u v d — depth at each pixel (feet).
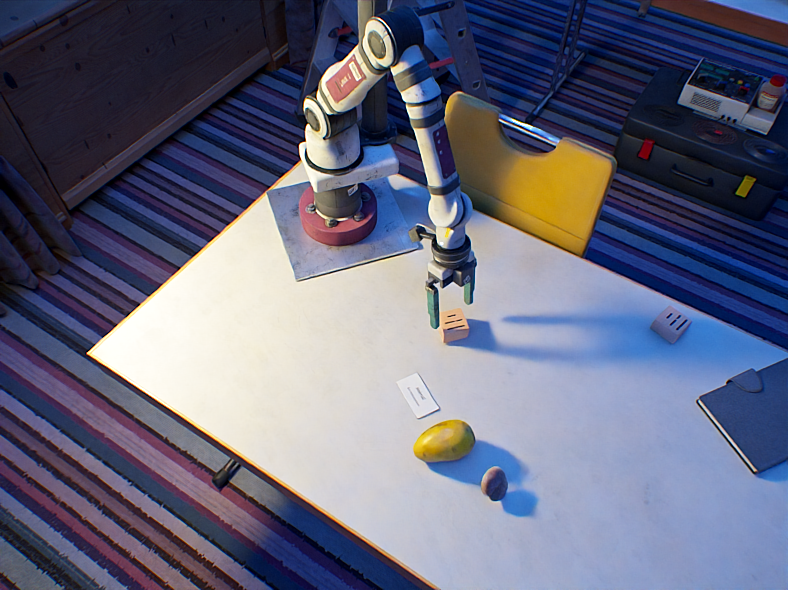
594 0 11.322
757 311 7.387
